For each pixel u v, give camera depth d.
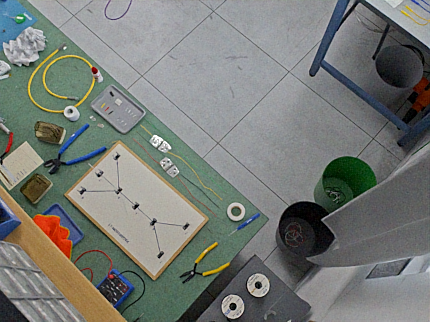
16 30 1.587
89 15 2.503
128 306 1.287
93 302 0.856
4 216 0.906
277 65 2.394
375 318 0.825
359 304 0.987
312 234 2.103
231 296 1.266
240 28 2.468
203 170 1.418
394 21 1.590
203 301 2.016
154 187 1.389
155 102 2.330
